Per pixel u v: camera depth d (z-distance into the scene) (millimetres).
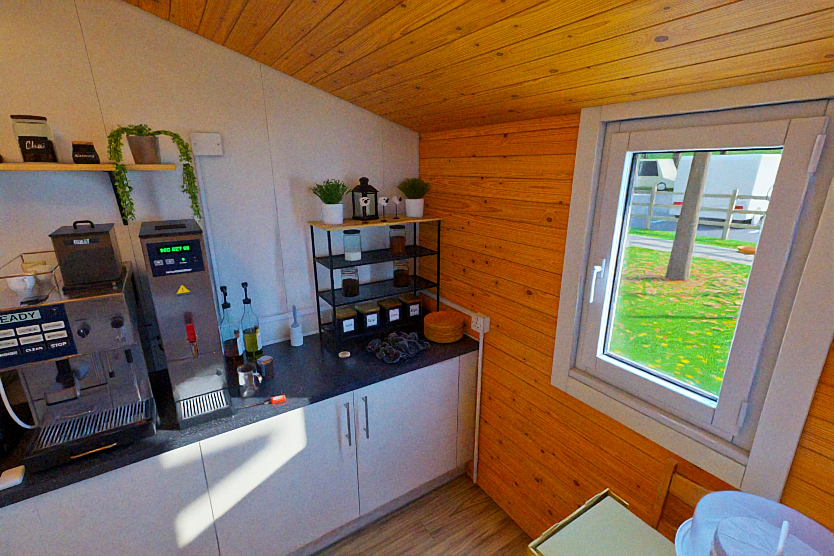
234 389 1650
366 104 1950
